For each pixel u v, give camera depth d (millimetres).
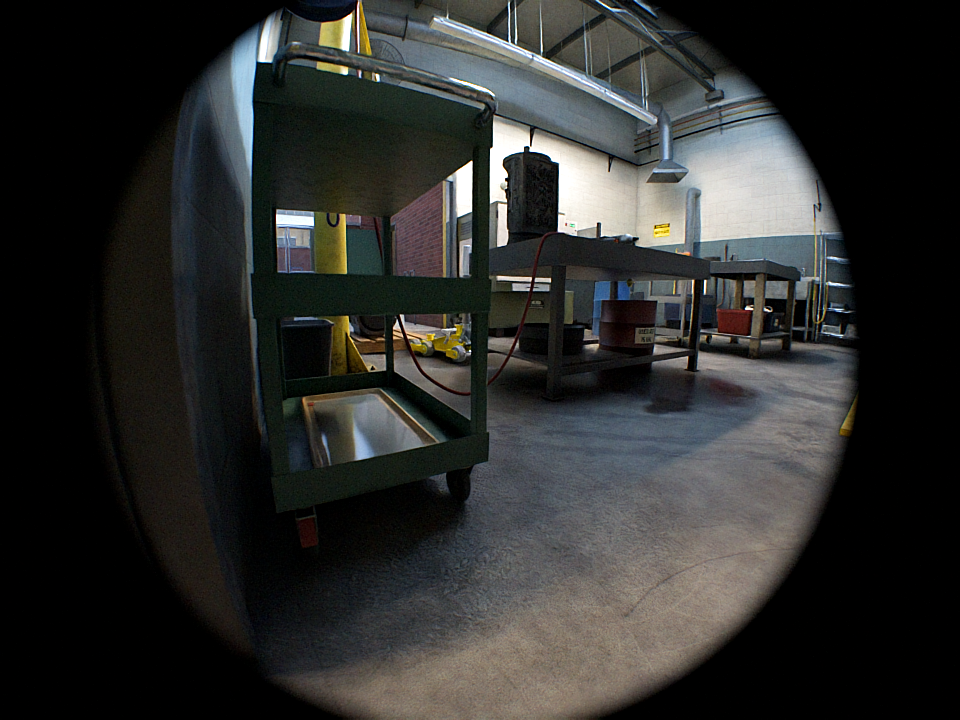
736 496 815
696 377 2174
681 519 744
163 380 313
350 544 676
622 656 427
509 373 2274
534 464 1036
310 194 1004
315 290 566
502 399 1698
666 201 6327
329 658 423
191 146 383
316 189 958
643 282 6963
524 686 393
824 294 4160
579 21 4425
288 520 739
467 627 492
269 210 516
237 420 711
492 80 4880
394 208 1205
